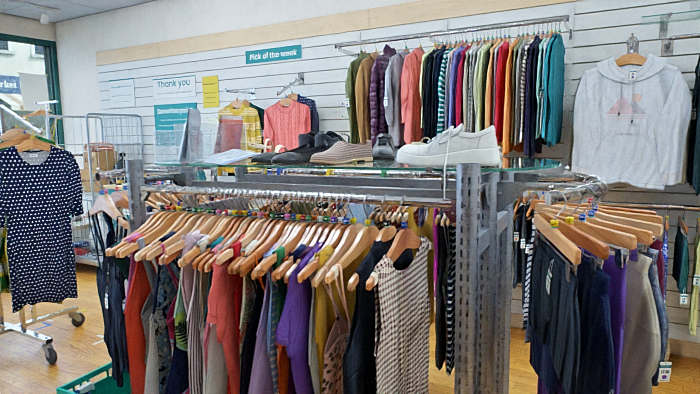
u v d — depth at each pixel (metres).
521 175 1.675
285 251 1.304
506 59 2.958
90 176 4.735
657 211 2.981
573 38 3.097
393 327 1.235
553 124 2.812
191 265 1.447
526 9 3.214
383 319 1.180
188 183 1.912
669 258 2.989
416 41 3.612
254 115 4.181
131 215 1.703
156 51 4.974
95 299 4.225
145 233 1.568
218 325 1.325
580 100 2.746
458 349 1.234
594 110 2.722
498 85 2.825
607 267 1.116
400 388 1.304
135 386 1.570
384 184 1.902
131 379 1.558
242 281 1.382
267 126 4.092
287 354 1.301
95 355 3.134
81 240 5.478
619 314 1.084
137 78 5.201
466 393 1.293
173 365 1.474
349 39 3.884
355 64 3.359
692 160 2.602
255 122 4.177
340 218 1.363
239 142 2.198
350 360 1.156
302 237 1.358
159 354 1.508
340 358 1.314
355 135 3.403
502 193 1.399
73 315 3.566
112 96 5.415
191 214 1.591
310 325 1.260
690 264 2.929
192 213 1.602
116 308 1.803
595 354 1.035
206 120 4.758
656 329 1.104
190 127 1.838
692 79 2.819
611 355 0.991
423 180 1.830
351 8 3.863
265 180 2.151
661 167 2.597
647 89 2.587
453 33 3.162
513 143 2.965
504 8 3.269
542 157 3.283
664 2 2.842
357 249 1.270
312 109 3.957
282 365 1.289
